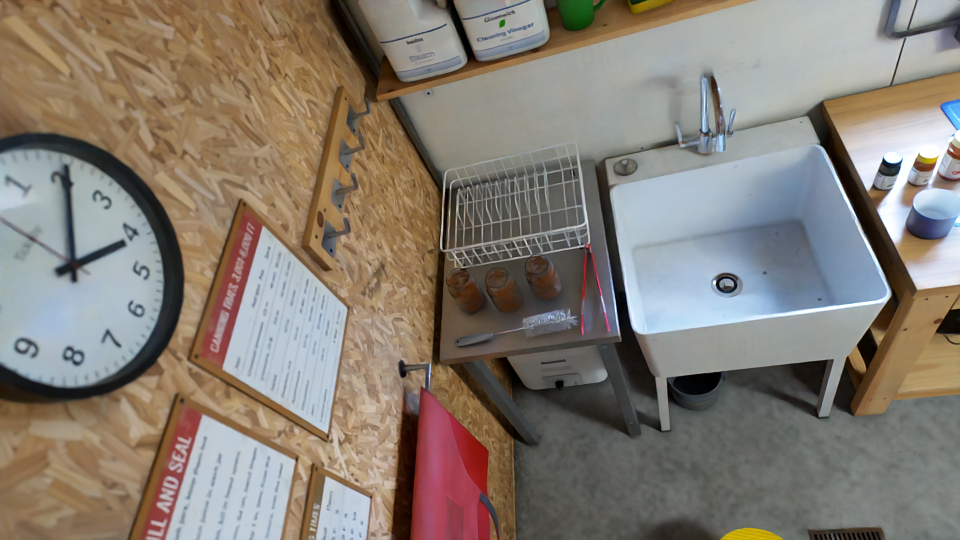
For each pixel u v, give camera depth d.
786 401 2.095
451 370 1.776
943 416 1.927
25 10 0.660
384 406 1.314
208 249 0.865
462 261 1.744
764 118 1.715
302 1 1.283
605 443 2.207
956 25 1.453
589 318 1.533
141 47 0.812
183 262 0.814
